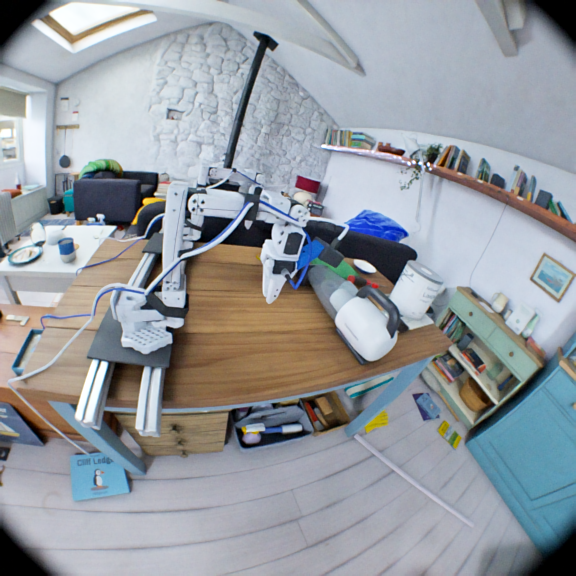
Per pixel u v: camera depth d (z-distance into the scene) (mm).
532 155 862
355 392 1222
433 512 630
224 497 629
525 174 876
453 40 636
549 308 885
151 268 541
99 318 355
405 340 601
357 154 2798
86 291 395
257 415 841
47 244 715
